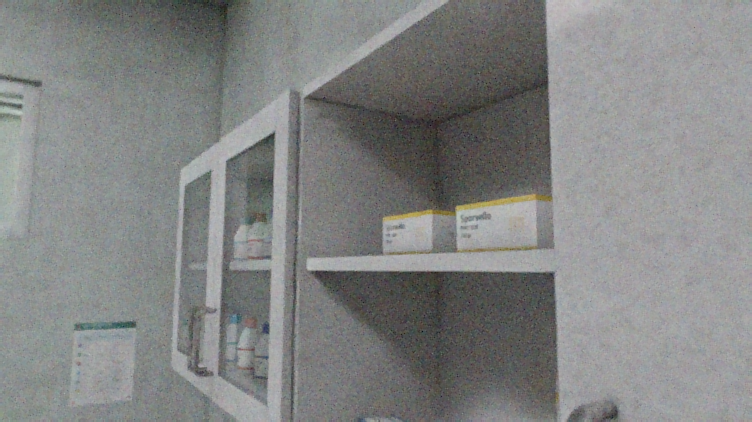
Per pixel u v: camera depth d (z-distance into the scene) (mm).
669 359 300
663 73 314
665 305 304
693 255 293
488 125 859
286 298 794
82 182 2008
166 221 2155
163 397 2086
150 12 2201
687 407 290
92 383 1961
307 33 1551
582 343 349
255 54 1959
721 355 277
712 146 288
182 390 2126
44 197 1938
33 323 1883
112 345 2008
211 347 1108
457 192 914
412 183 928
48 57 1988
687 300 294
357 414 827
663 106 313
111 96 2091
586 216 353
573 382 353
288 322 792
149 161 2143
